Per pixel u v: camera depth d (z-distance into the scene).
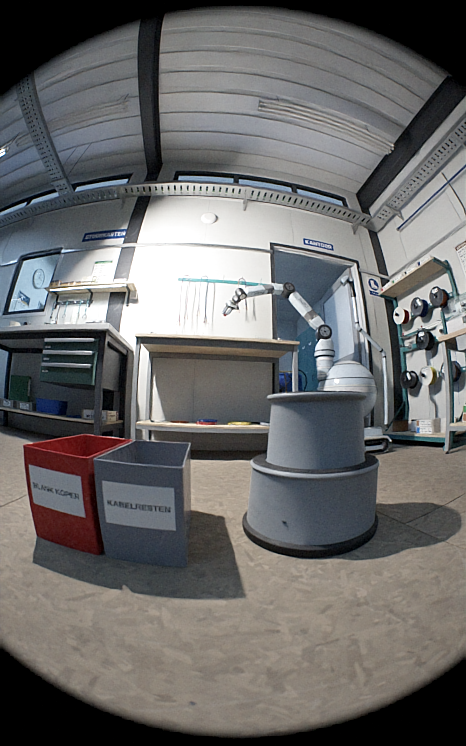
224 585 0.371
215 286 2.422
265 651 0.185
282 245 2.606
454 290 1.694
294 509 0.520
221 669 0.146
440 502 0.607
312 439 0.579
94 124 1.594
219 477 1.270
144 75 0.950
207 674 0.133
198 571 0.417
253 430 1.759
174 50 0.755
